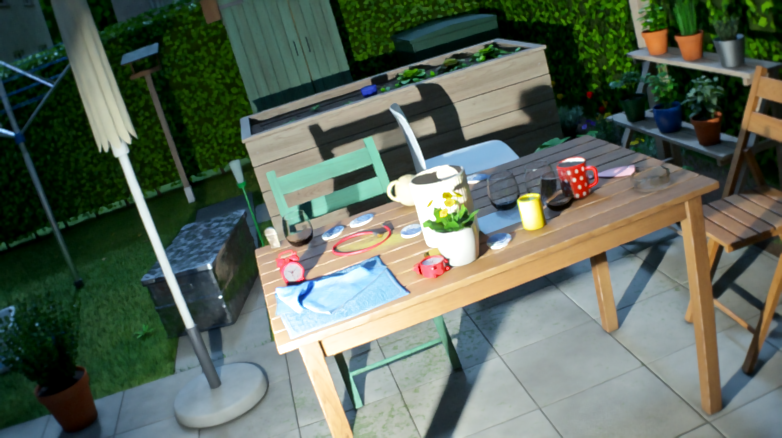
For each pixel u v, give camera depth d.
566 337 2.784
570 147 2.476
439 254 1.915
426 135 4.272
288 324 1.785
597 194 2.018
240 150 6.903
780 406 2.043
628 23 4.484
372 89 4.370
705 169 3.926
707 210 2.398
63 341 3.089
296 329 1.748
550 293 3.143
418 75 4.593
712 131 2.610
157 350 3.684
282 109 4.823
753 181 3.598
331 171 2.865
